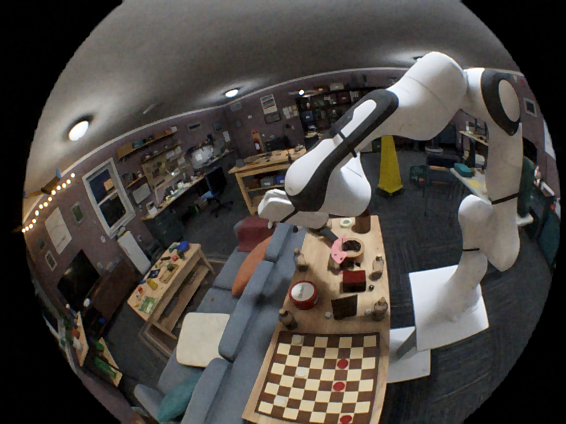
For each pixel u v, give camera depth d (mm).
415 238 1711
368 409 192
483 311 282
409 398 469
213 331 849
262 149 5720
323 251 739
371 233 745
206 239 2855
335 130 246
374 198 2619
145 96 1377
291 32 1254
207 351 733
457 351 561
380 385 248
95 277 1355
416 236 1729
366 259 636
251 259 1208
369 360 318
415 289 532
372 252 655
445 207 1918
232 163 4899
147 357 1000
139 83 979
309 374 330
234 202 3875
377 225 776
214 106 4639
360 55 2342
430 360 650
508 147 116
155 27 368
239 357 506
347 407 216
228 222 3161
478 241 259
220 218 3390
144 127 2565
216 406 303
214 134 4830
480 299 324
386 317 419
